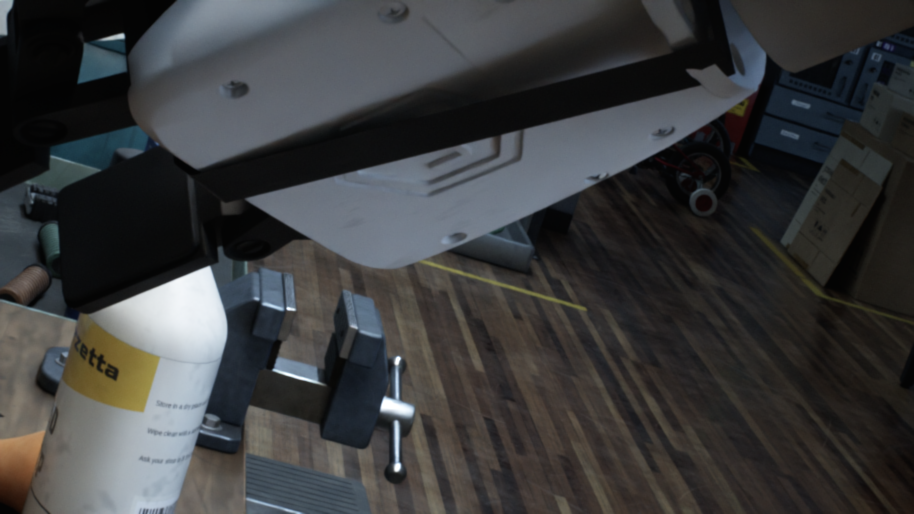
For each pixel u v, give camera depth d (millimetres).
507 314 6398
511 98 379
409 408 1766
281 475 4355
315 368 1772
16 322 1842
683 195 9529
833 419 6444
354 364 1699
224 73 373
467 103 390
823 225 8964
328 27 365
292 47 369
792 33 366
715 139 10634
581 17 371
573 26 373
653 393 6038
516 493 4755
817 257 8857
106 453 1249
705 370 6526
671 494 5135
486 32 371
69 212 480
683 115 411
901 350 7871
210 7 373
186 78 374
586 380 5936
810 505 5437
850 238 8622
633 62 387
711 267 8263
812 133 11893
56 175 2723
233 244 461
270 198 413
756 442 5879
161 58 376
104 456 1250
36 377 1719
